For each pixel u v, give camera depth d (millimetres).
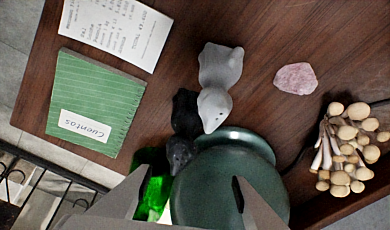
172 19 334
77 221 90
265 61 359
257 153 395
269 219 131
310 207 495
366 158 332
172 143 329
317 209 481
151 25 346
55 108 435
